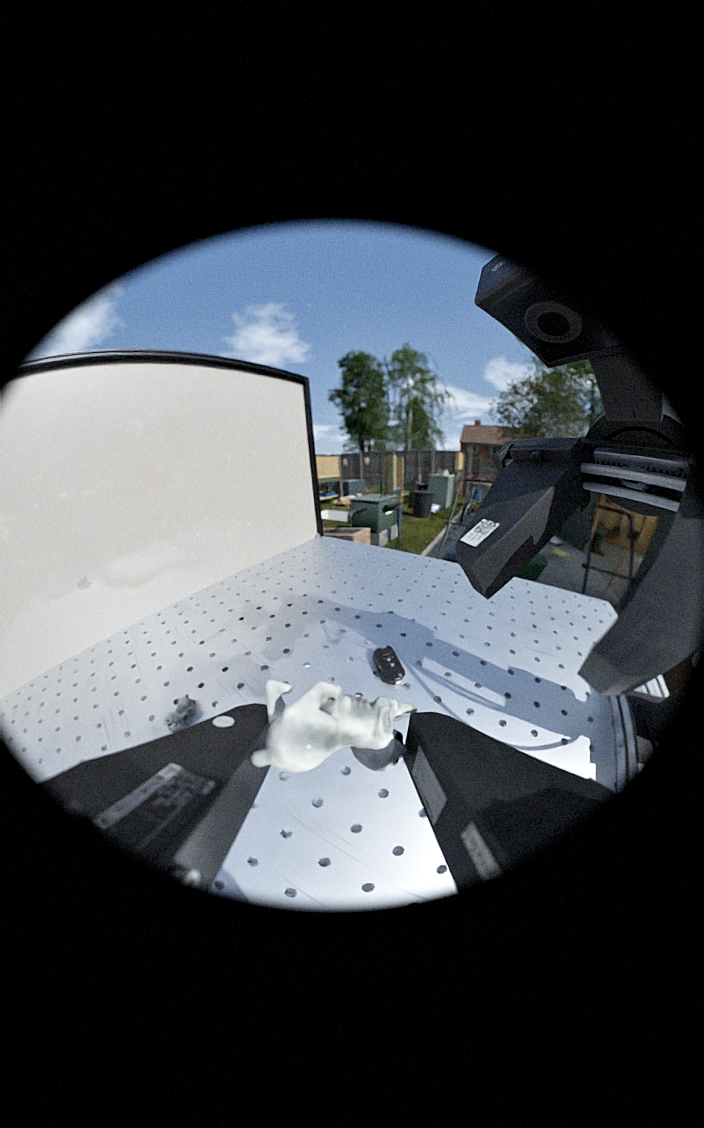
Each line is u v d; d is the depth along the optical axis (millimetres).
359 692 277
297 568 659
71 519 266
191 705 233
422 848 77
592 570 1658
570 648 259
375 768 51
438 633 367
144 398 295
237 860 66
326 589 540
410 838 90
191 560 528
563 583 1537
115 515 344
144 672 292
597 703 150
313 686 63
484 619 382
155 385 297
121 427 287
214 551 579
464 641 339
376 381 8087
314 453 749
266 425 575
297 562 700
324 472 5219
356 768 174
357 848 87
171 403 347
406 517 3980
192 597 535
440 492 4584
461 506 4981
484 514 76
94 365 171
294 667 325
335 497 6146
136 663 309
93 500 295
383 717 62
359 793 146
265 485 652
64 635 275
